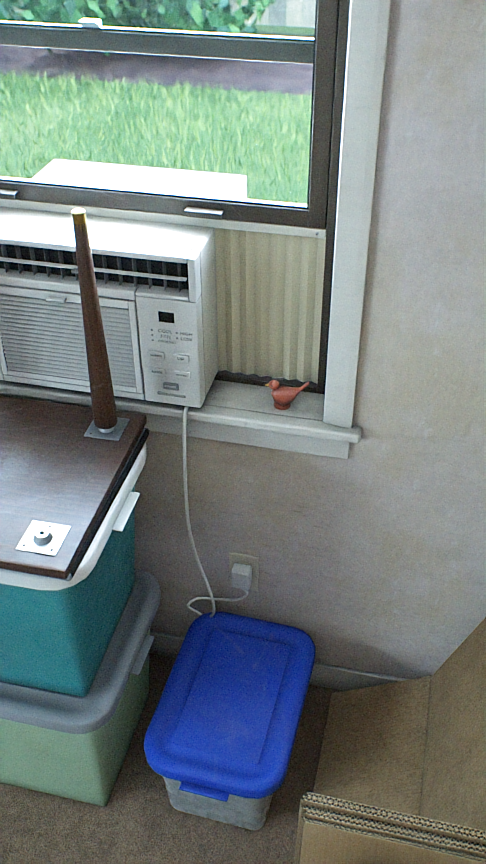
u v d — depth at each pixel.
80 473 1.515
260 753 1.737
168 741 1.763
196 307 1.526
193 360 1.596
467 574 1.810
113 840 1.839
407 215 1.368
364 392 1.592
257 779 1.692
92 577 1.511
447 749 1.696
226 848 1.825
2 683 1.682
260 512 1.842
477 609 1.866
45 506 1.448
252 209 1.526
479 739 1.582
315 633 2.041
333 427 1.634
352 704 2.015
